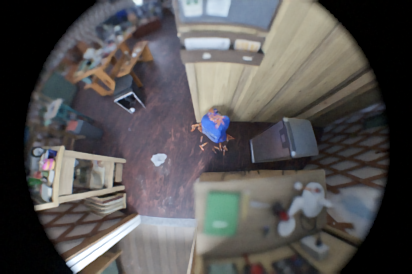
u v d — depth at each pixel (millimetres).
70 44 1349
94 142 1390
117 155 1337
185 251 1024
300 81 616
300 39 320
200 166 1313
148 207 1168
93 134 1230
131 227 916
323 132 1422
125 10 2001
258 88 778
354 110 779
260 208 388
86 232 547
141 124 1462
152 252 998
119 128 1450
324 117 1128
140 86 1657
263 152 1023
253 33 355
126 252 965
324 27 211
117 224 787
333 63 371
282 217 303
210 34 365
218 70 622
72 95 1654
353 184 457
